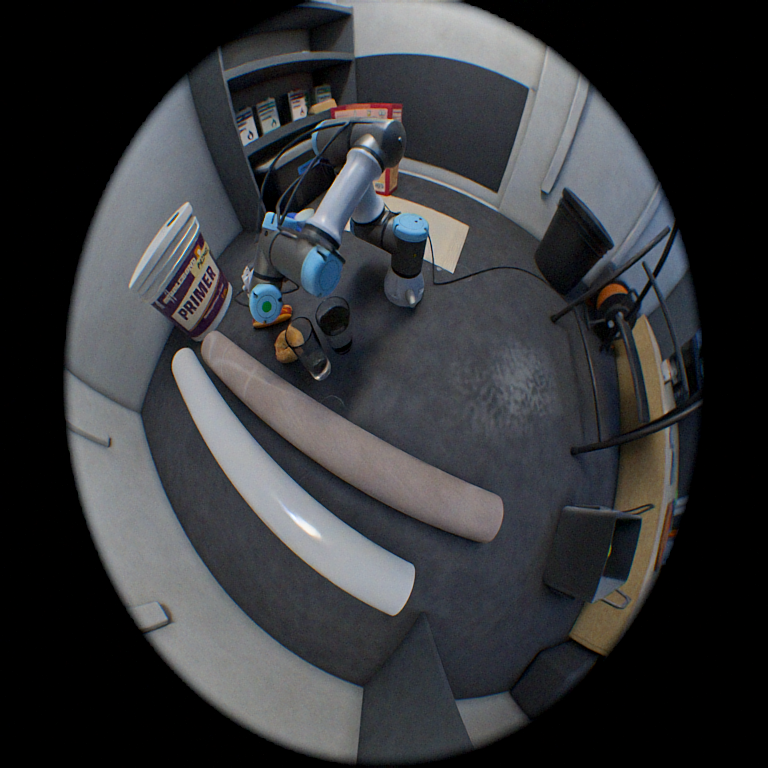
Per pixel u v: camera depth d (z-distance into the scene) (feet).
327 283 0.782
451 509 0.988
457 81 1.055
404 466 1.091
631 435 0.643
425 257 2.024
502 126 1.386
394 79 1.355
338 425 1.172
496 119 1.340
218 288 1.605
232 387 1.253
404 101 1.726
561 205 1.322
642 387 0.760
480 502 1.009
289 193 2.004
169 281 0.916
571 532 0.916
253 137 1.181
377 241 1.417
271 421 1.176
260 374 1.256
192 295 1.254
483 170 2.262
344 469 1.083
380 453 1.114
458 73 0.909
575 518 0.946
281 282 0.963
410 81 1.329
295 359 1.579
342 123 0.545
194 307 1.342
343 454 1.087
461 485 1.084
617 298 1.191
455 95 1.308
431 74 1.096
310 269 0.680
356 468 1.070
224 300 1.754
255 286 0.856
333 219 0.691
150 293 0.778
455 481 1.101
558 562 0.881
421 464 1.143
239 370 1.237
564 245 1.529
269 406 1.166
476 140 1.861
